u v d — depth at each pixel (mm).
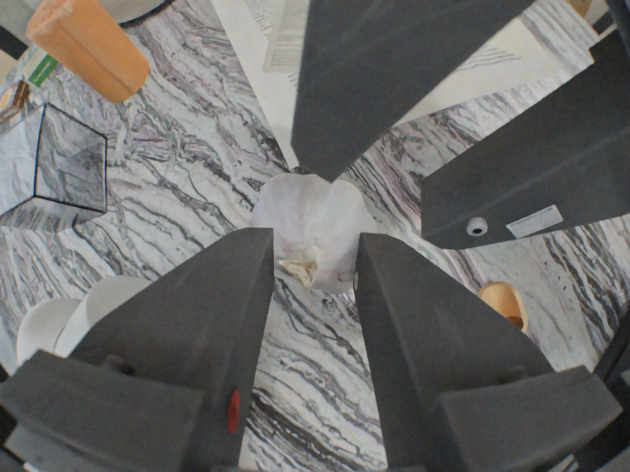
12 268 187
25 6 262
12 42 293
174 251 185
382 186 186
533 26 202
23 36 313
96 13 116
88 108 200
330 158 61
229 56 199
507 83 193
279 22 201
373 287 74
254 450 170
